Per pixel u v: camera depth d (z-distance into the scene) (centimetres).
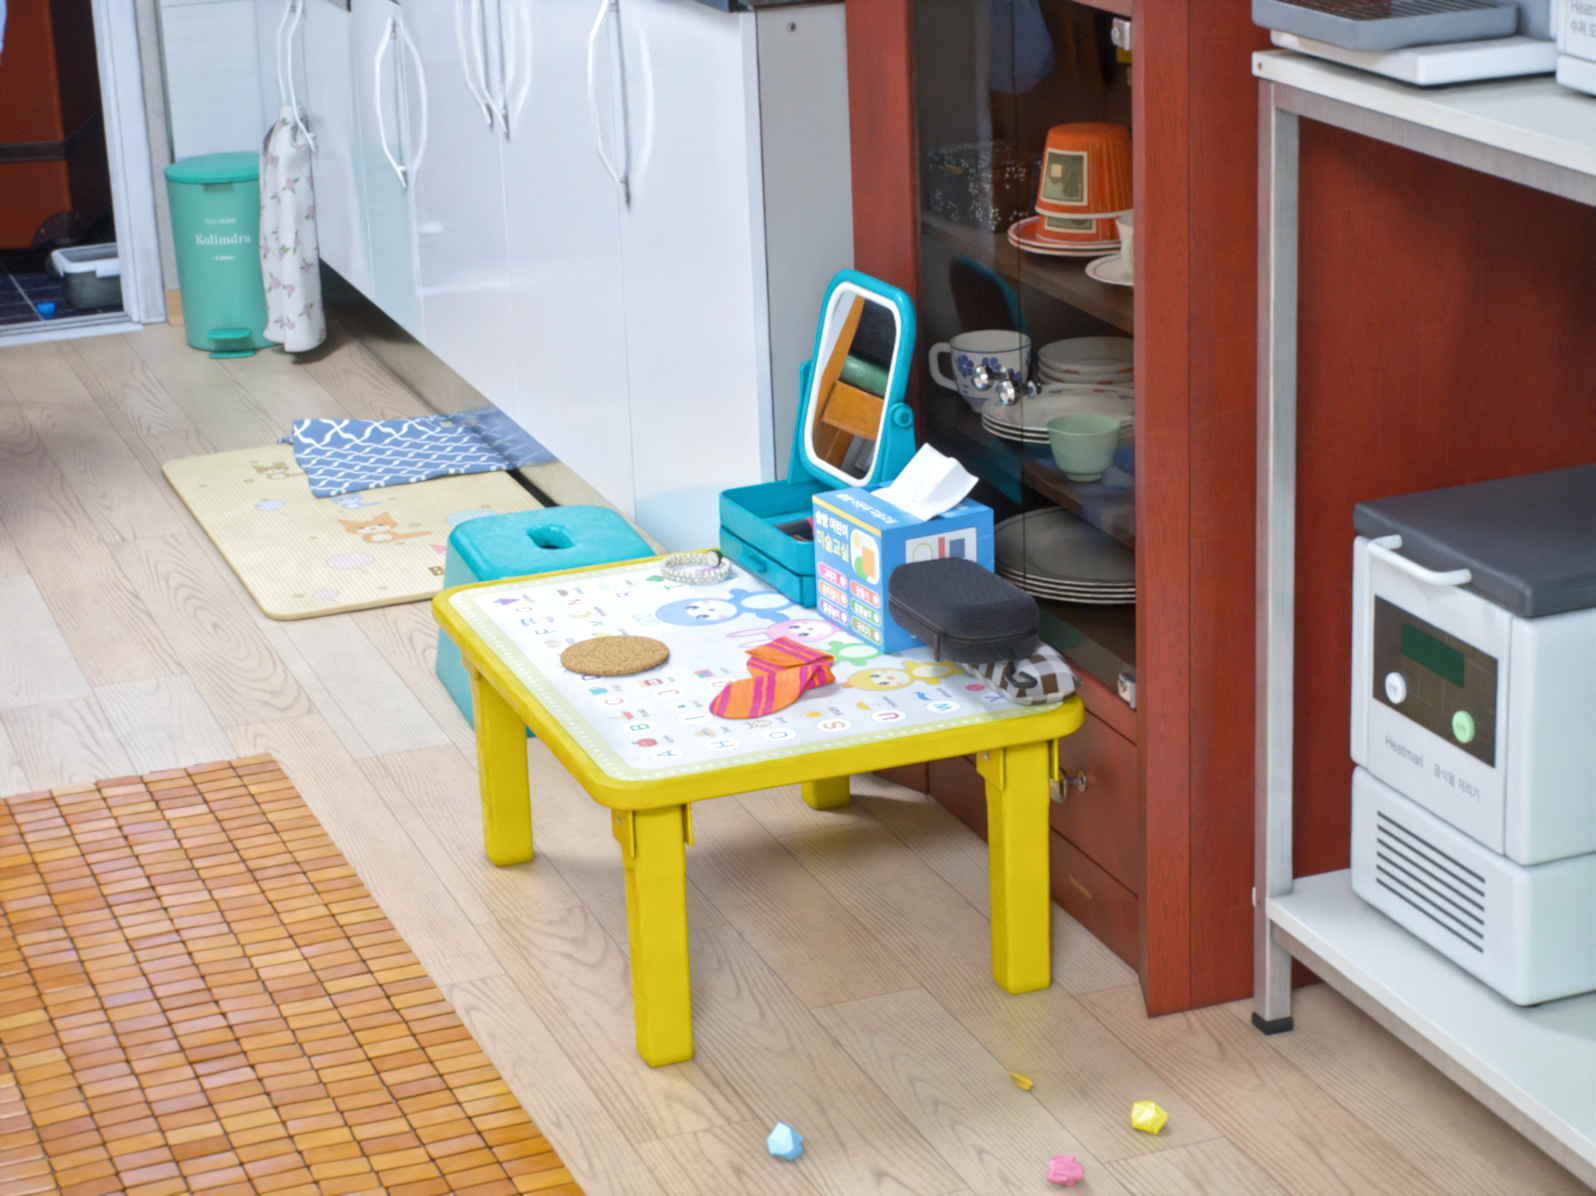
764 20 325.2
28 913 322.8
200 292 537.1
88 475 472.8
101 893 328.0
